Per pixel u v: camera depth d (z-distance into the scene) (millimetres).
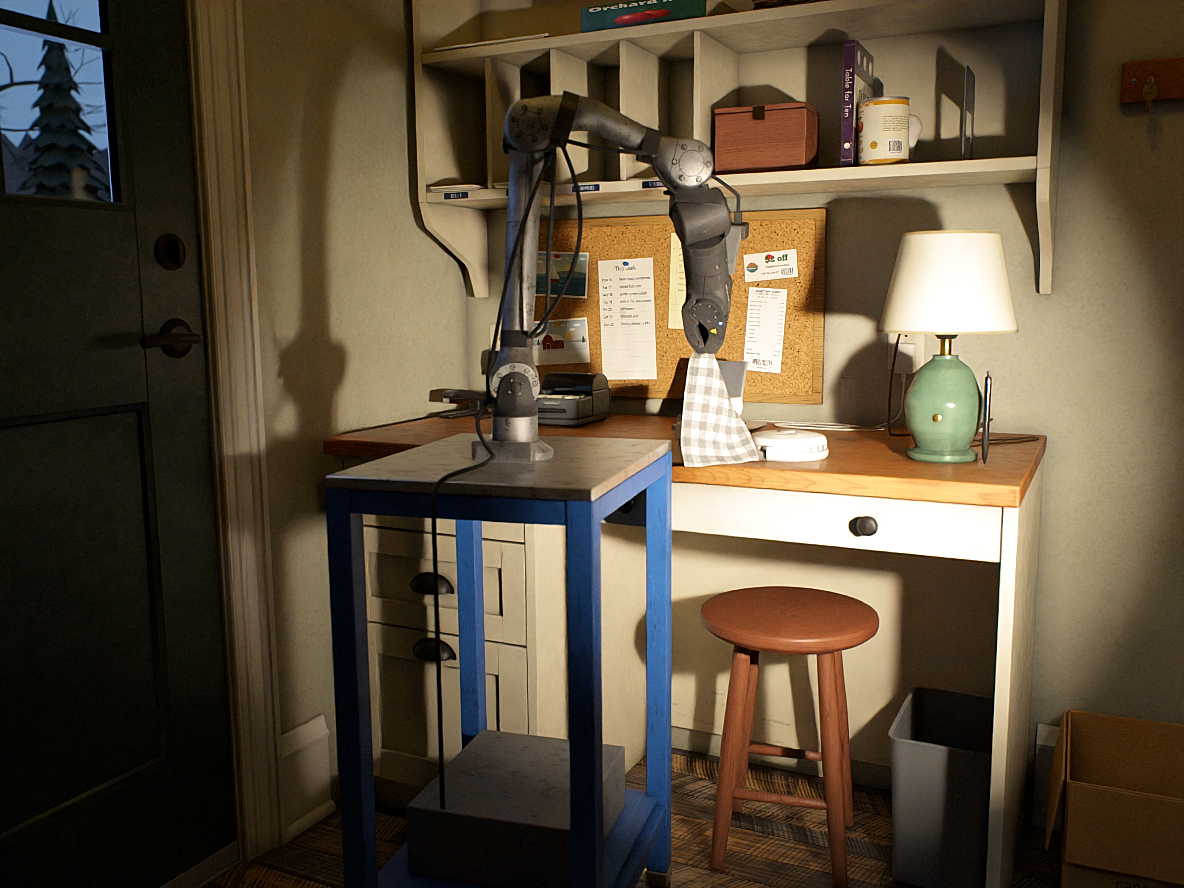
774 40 1982
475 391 2353
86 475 1600
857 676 2149
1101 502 1918
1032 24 1856
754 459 1658
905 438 1911
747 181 1888
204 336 1776
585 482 1275
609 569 2119
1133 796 1604
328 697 2109
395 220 2217
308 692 2054
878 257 2037
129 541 1677
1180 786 1862
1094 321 1884
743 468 1615
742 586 2236
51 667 1564
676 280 2209
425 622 1967
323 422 2050
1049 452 1946
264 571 1894
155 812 1739
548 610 1895
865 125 1810
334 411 2077
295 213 1949
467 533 1722
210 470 1804
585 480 1289
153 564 1712
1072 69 1847
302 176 1960
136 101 1629
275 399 1929
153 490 1701
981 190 1939
